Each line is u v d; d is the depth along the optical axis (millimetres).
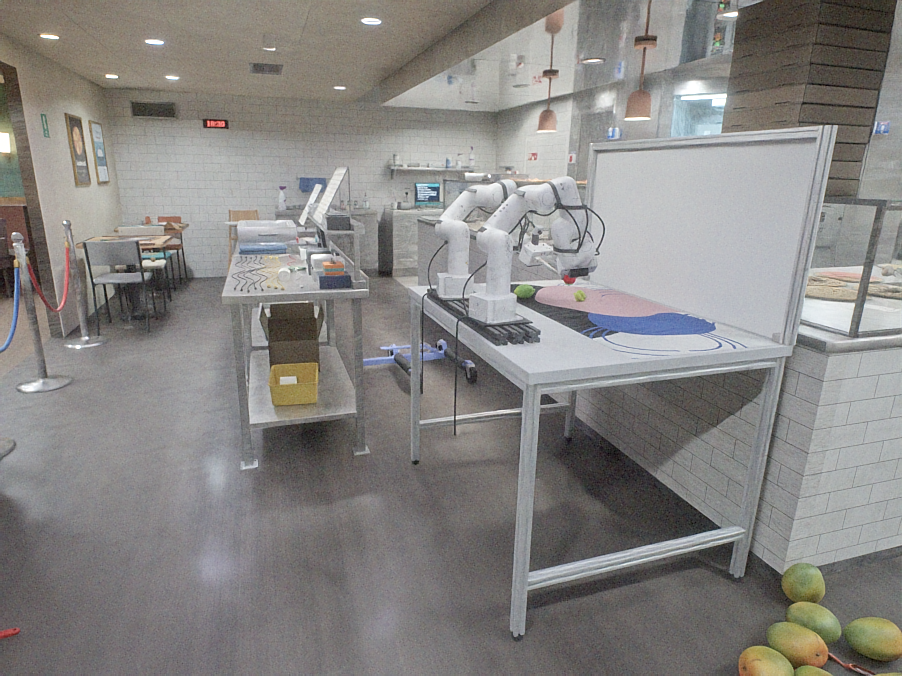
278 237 4034
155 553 2131
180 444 2978
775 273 1829
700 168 2097
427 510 2433
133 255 4825
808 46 1840
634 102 3051
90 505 2426
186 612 1850
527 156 7434
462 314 1978
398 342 4841
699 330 1938
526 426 1555
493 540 2241
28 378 3868
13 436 3034
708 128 6032
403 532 2281
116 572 2027
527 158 7438
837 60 1876
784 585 1923
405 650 1717
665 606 1912
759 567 2083
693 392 2326
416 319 2619
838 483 1930
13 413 3316
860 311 1740
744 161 1911
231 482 2624
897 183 4532
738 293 1975
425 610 1876
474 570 2070
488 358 1788
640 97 3033
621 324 1999
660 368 1635
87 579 1990
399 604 1900
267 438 3062
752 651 1601
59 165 5004
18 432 3080
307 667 1652
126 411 3371
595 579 2034
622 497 2558
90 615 1830
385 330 5203
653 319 2078
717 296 2066
